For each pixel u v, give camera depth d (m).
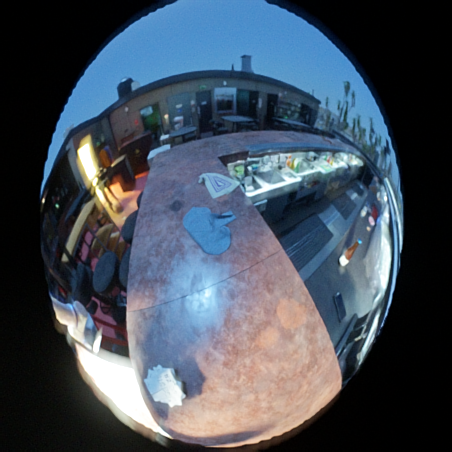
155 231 0.583
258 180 1.460
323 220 1.944
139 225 0.619
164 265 0.466
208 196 0.727
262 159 1.708
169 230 0.582
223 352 0.277
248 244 0.506
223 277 0.428
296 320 0.303
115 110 2.960
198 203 0.693
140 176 3.680
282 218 2.040
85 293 0.570
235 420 0.115
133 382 0.242
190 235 0.555
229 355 0.271
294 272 0.408
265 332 0.301
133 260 0.480
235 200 0.688
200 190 0.773
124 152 3.108
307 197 2.127
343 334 0.281
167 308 0.362
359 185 2.892
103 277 0.706
